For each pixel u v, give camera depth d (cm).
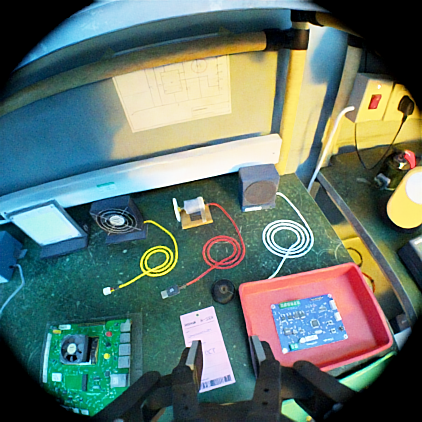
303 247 37.5
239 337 29.7
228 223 43.3
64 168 45.4
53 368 27.3
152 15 9.9
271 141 40.8
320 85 40.6
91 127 39.8
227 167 43.8
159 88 36.7
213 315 32.1
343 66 37.7
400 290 30.8
